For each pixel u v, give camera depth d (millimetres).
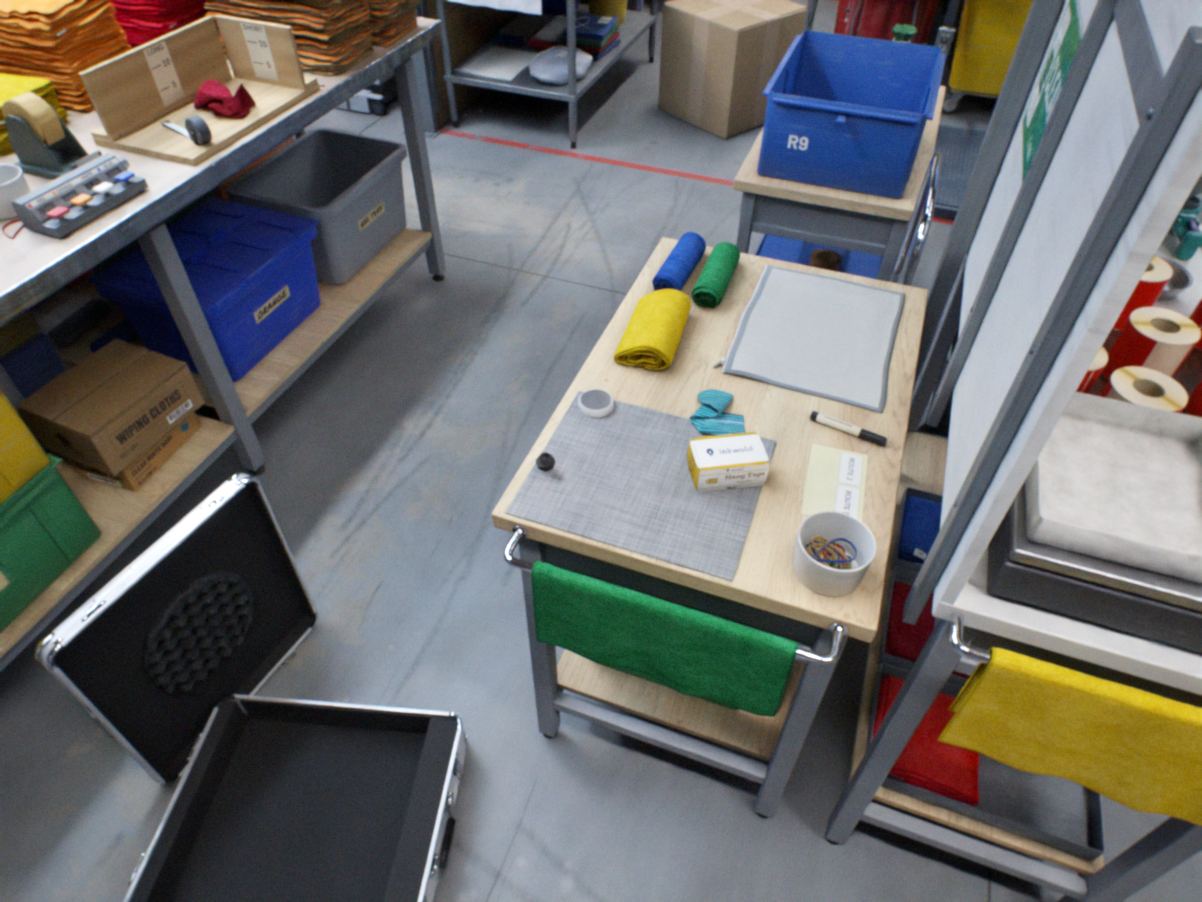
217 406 2190
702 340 1574
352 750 1769
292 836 1642
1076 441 1092
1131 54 815
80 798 1722
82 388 1969
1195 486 1036
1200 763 965
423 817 1588
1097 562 951
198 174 1794
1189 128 609
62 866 1628
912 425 2254
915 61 2595
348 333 2885
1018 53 1393
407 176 3739
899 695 1274
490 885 1608
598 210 3537
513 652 1979
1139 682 1051
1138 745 988
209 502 1582
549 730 1785
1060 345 784
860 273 2904
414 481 2379
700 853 1655
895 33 3365
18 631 1757
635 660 1269
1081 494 1023
